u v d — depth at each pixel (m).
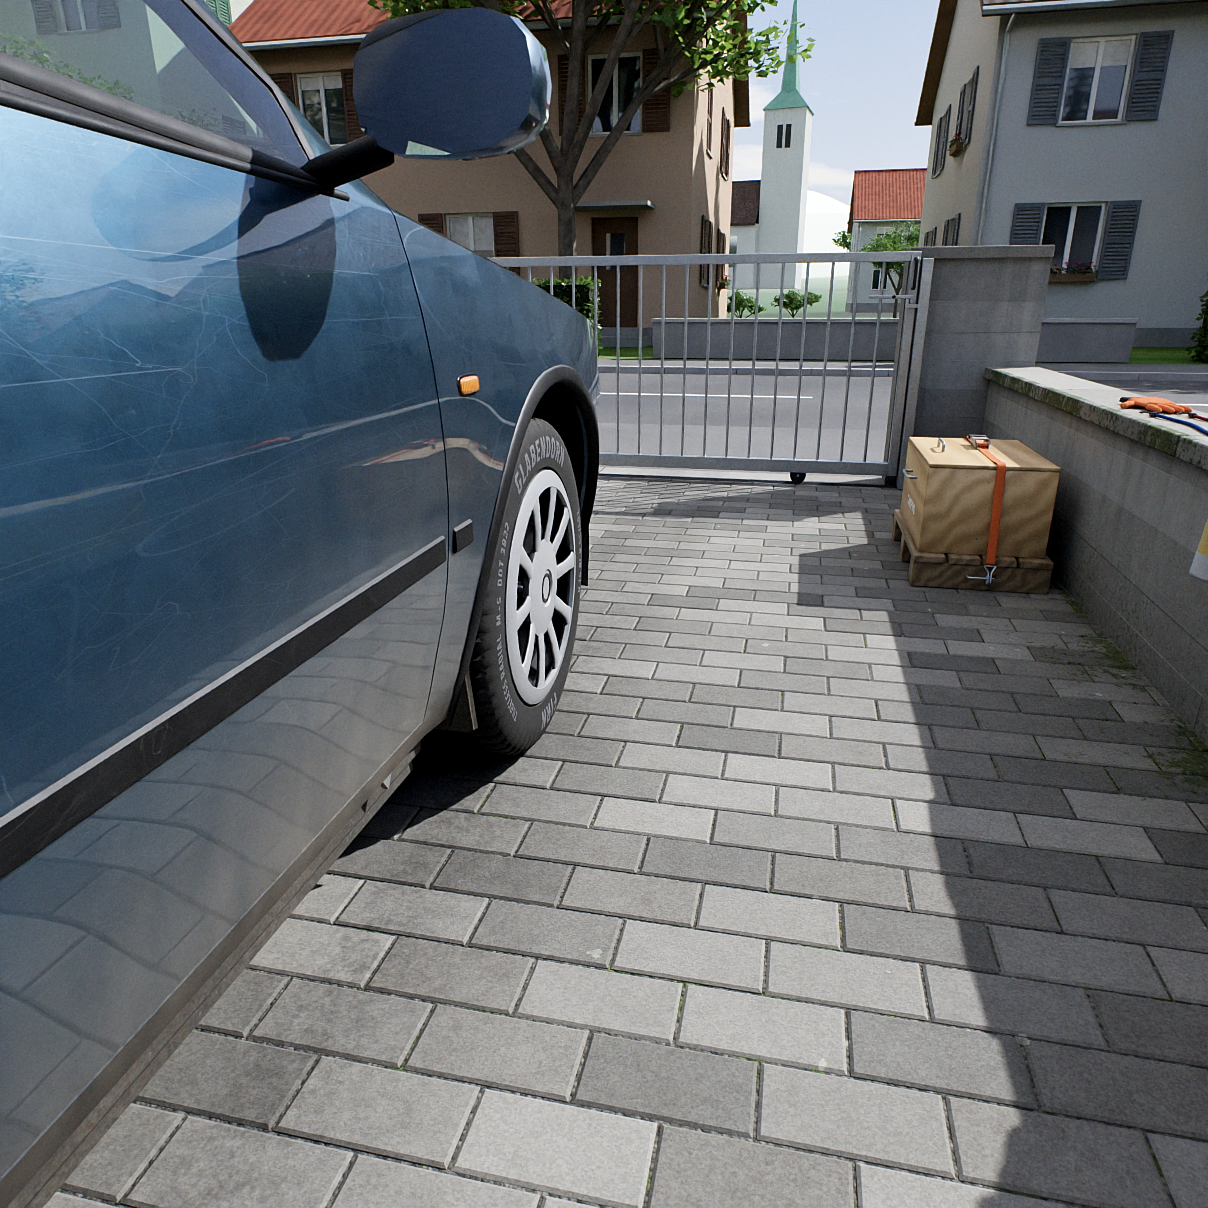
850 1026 1.009
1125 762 1.585
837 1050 0.977
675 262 3.829
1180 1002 1.046
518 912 1.199
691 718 1.759
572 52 14.377
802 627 2.253
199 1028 1.012
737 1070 0.952
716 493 3.848
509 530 1.357
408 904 1.215
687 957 1.115
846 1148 0.863
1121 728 1.712
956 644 2.135
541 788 1.513
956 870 1.286
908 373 3.798
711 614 2.350
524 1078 0.942
